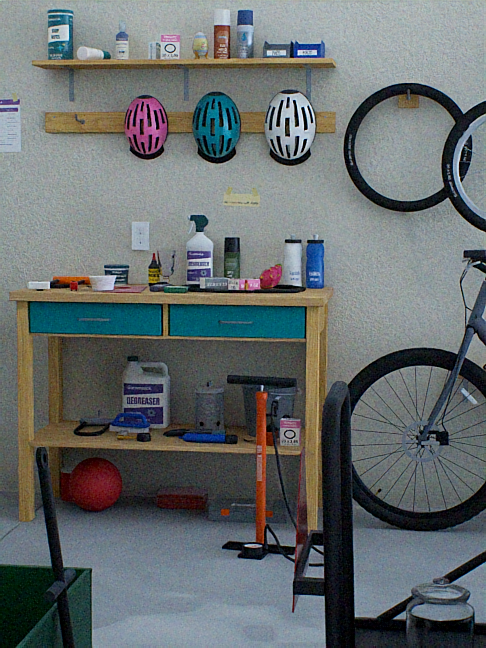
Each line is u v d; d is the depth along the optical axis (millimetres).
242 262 5401
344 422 2542
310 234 5352
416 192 5278
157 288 5045
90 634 2760
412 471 5393
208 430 5225
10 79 5456
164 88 5373
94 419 5418
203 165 5383
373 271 5333
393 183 5287
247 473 5487
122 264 5418
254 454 5475
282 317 4909
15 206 5508
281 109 5318
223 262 5412
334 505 2235
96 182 5451
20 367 5064
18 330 5050
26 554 4667
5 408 5602
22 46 5436
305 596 4206
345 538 2564
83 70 5411
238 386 5456
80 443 5062
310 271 5264
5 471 5630
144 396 5362
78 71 5414
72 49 5311
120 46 5284
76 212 5475
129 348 5502
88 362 5532
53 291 5036
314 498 4959
